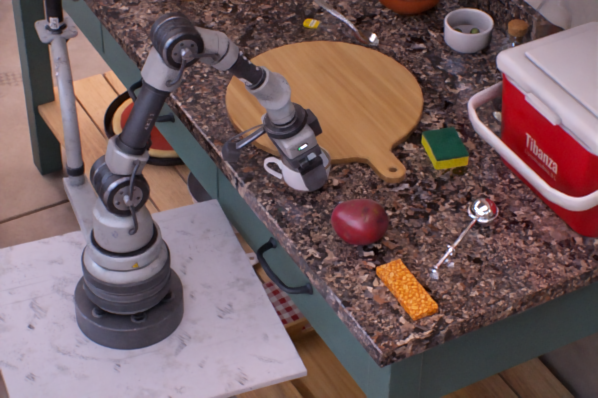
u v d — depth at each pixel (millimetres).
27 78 3671
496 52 2769
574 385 3038
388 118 2583
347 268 2313
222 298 2499
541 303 2307
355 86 2654
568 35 2438
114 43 2979
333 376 3018
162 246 2387
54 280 2527
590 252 2350
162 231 2626
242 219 2637
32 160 3905
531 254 2344
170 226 2637
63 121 2423
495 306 2255
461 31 2778
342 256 2334
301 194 2448
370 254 2339
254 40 2789
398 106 2610
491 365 2404
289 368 2379
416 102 2620
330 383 3004
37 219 3726
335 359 3054
